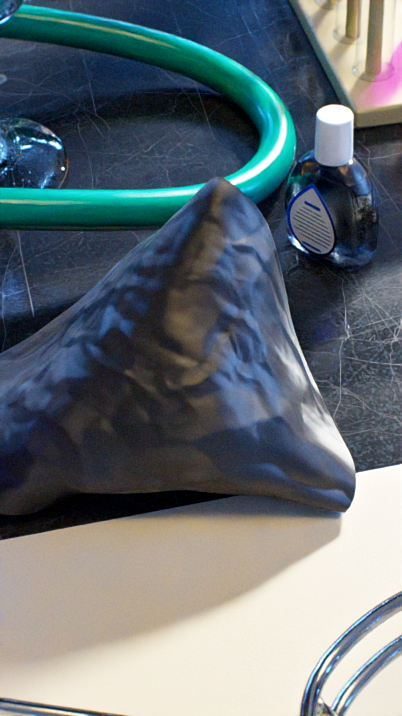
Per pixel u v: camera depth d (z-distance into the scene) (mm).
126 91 610
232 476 414
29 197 496
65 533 427
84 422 416
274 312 436
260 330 428
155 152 576
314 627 398
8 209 494
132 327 420
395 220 538
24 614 405
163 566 416
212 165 568
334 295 506
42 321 501
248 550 420
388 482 438
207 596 408
